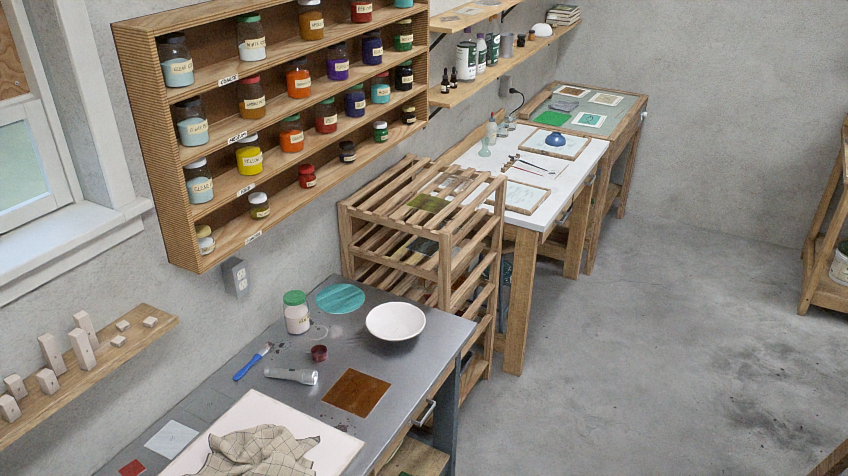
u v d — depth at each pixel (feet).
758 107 12.265
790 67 11.691
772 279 12.182
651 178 13.984
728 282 12.090
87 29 4.165
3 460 4.484
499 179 7.949
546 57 13.158
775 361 10.183
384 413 5.775
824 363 10.147
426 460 7.806
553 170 9.713
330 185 6.590
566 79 13.922
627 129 11.630
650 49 12.767
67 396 4.321
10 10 4.111
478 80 9.158
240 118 5.494
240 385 6.076
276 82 5.968
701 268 12.502
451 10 8.697
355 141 7.453
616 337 10.681
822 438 8.826
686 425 9.020
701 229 13.827
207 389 6.028
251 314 6.578
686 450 8.637
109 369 4.580
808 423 9.061
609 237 13.518
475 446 8.682
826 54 11.322
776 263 12.668
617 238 13.483
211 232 5.716
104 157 4.523
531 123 11.447
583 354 10.309
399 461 7.792
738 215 13.403
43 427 4.706
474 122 10.601
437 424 7.725
